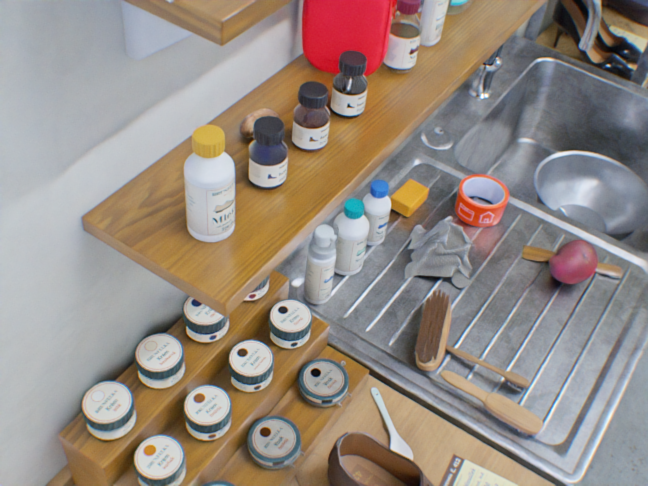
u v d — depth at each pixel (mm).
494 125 1832
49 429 994
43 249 817
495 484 1126
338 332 1287
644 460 2172
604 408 1230
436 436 1173
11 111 690
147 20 734
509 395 1240
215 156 759
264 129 847
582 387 1262
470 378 1255
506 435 1182
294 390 1165
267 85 1034
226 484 1027
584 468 1153
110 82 784
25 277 814
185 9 560
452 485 1120
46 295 859
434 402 1209
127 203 862
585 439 1189
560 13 2083
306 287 1310
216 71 937
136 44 764
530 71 1902
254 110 995
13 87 678
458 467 1140
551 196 1896
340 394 1138
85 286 915
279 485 1063
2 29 639
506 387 1250
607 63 2082
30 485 1018
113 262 942
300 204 886
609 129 1935
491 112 1761
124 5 740
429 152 1624
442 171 1596
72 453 982
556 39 2160
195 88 917
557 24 2107
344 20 995
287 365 1133
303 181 912
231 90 986
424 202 1528
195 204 794
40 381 926
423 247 1401
